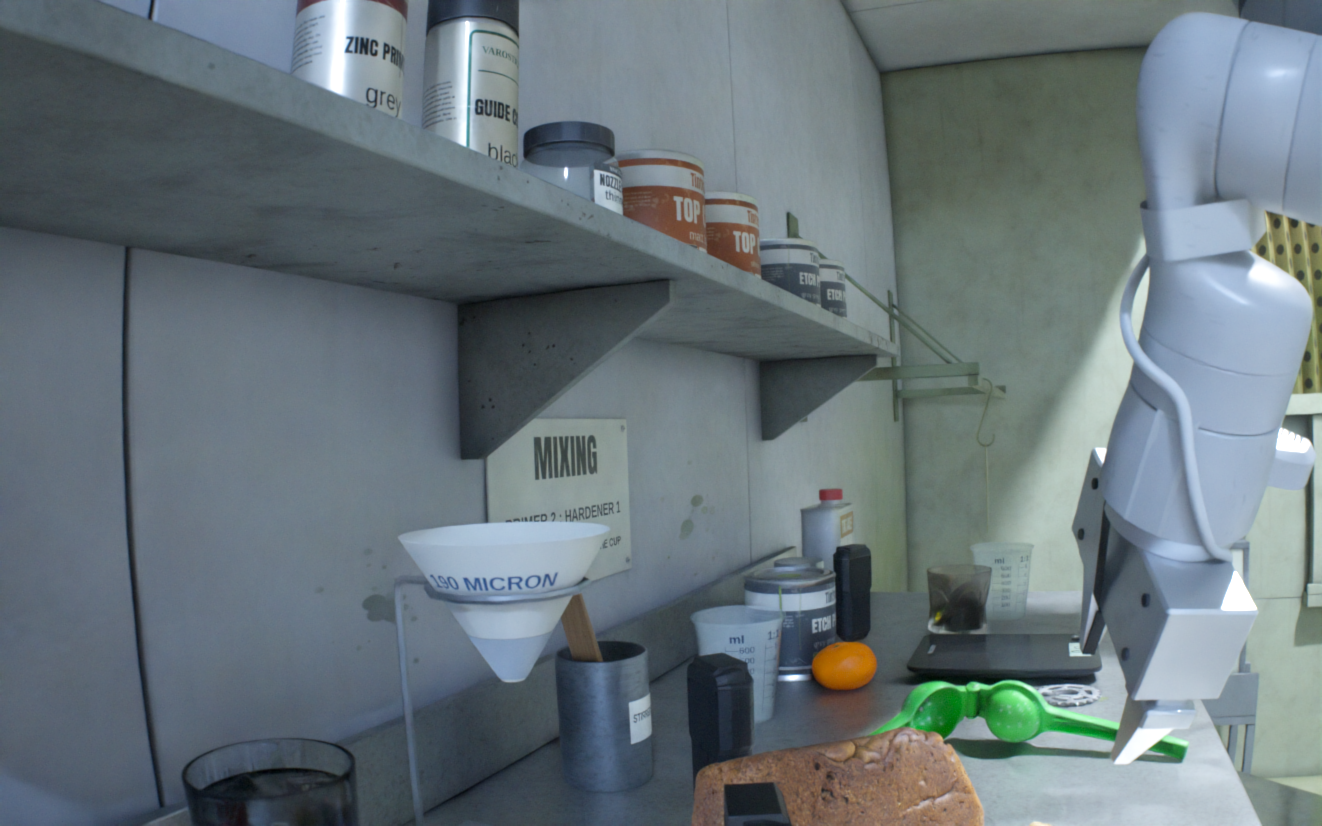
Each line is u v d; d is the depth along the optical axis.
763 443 1.479
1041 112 2.661
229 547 0.503
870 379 1.629
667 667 1.044
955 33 2.542
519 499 0.804
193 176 0.334
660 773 0.714
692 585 1.176
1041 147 2.663
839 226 2.100
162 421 0.462
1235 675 2.142
